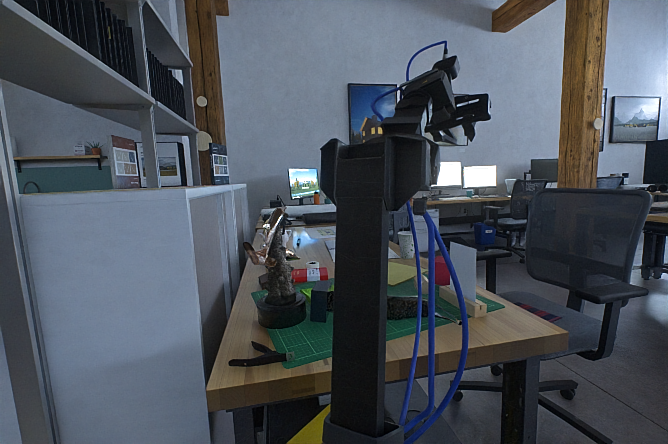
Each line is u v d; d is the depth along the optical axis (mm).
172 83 1856
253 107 4338
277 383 559
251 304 902
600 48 3515
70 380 708
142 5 1371
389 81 4681
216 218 1097
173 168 2052
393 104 4690
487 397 1535
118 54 1243
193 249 744
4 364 678
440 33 4753
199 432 783
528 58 5100
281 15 4273
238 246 1672
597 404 1461
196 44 2698
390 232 3414
